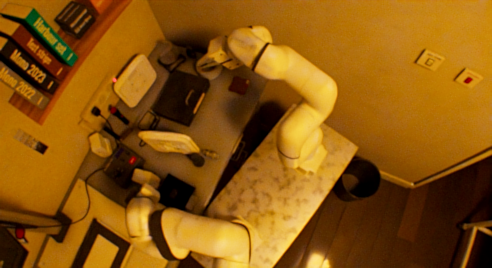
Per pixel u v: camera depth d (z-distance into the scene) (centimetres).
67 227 98.5
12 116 72.0
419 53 76.4
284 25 94.8
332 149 114.4
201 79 118.4
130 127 114.9
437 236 162.0
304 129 67.8
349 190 179.2
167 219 56.5
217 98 120.2
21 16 50.8
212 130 114.8
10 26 50.0
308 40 96.5
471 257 153.0
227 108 118.1
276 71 62.7
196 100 114.7
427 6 60.8
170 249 55.5
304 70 63.1
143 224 59.5
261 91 121.2
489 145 94.5
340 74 105.8
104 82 107.8
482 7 51.4
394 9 67.4
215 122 116.0
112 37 104.0
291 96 139.6
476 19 55.2
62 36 76.2
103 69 106.6
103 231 97.7
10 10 52.8
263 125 190.0
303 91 64.1
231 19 104.0
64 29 72.7
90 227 98.0
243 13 97.9
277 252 100.6
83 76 97.4
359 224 170.7
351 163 160.1
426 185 176.0
